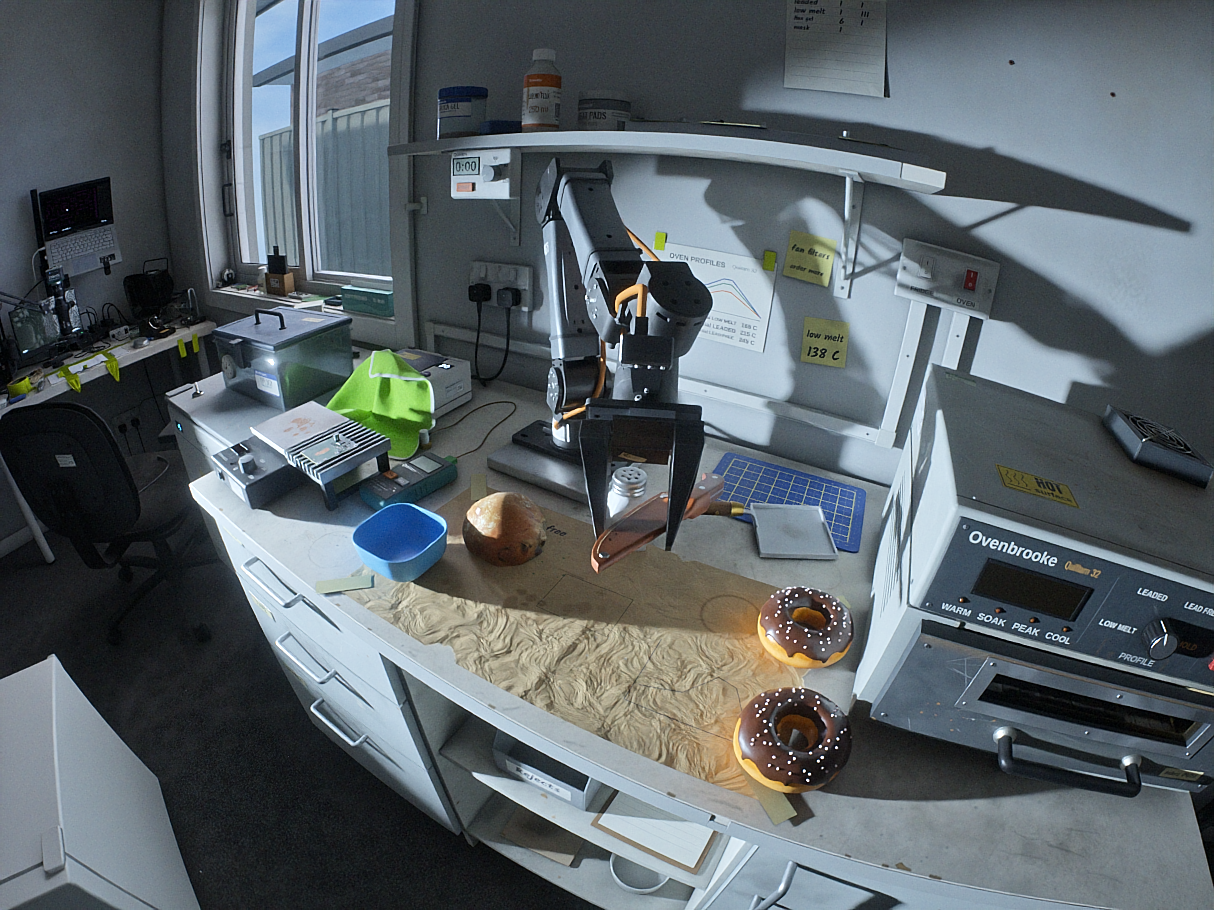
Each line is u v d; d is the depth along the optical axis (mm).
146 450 1969
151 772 812
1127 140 438
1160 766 261
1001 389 545
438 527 620
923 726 371
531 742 431
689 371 928
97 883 367
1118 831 267
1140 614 259
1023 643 322
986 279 619
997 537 305
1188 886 194
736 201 770
